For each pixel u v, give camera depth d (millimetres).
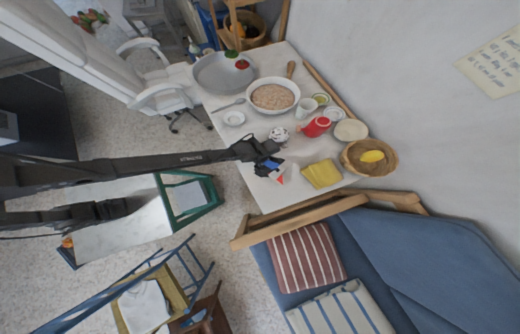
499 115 322
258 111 681
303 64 756
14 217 243
